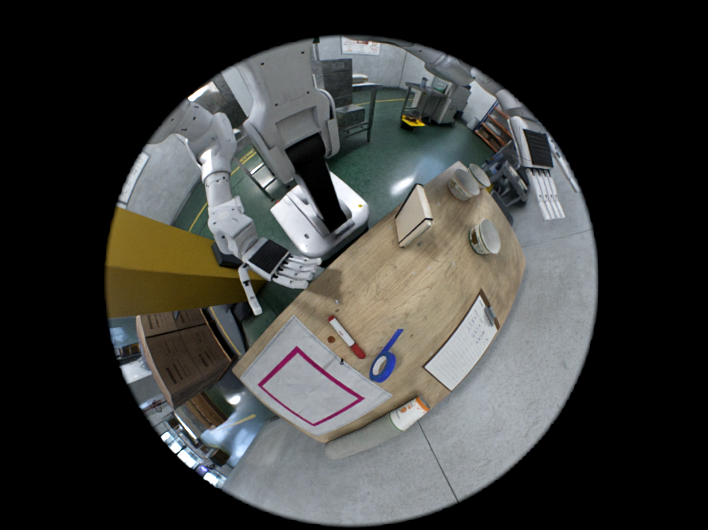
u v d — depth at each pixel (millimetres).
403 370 323
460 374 316
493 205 342
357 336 328
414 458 172
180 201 1045
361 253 335
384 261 334
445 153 1196
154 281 175
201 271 453
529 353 158
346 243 885
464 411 227
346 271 334
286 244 1147
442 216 339
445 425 231
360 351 311
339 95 416
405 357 325
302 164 308
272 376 322
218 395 1074
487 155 1221
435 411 316
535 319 198
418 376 322
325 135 254
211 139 104
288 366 324
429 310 329
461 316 328
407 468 142
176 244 323
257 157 1202
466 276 332
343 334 311
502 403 135
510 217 563
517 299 335
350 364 325
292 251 1144
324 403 319
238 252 229
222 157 161
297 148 252
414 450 206
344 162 1179
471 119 969
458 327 324
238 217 212
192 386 405
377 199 1159
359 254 335
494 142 1010
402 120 1071
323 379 322
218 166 163
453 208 340
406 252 335
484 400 200
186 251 388
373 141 1196
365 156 1183
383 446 290
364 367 325
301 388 321
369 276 333
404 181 1168
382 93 1305
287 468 253
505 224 339
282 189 1170
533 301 240
